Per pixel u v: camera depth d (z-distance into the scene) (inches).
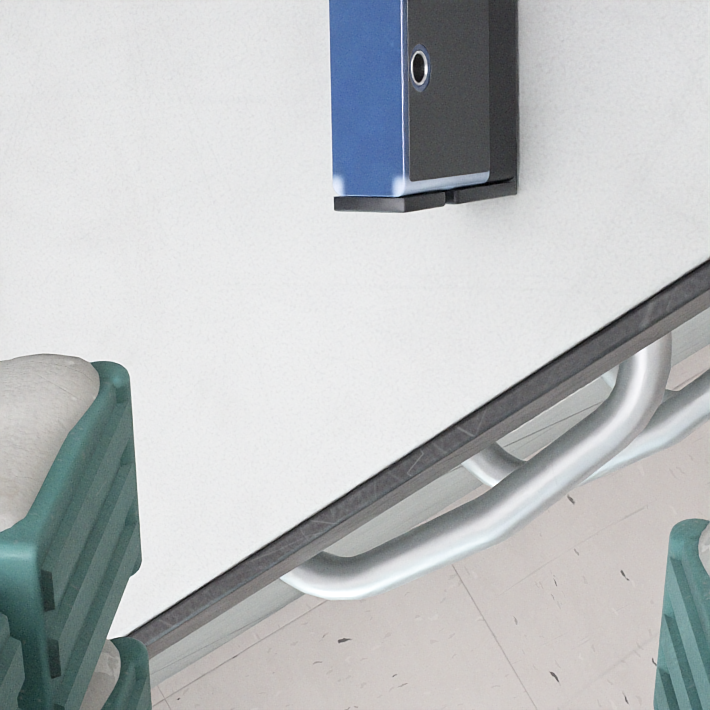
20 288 14.05
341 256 12.59
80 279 13.75
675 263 11.40
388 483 12.70
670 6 11.17
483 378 12.19
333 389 12.79
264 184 12.82
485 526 16.09
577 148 11.61
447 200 11.08
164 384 13.51
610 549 50.85
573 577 51.55
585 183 11.62
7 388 5.20
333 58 10.56
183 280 13.28
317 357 12.81
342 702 56.09
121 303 13.59
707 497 49.21
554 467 15.68
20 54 13.72
